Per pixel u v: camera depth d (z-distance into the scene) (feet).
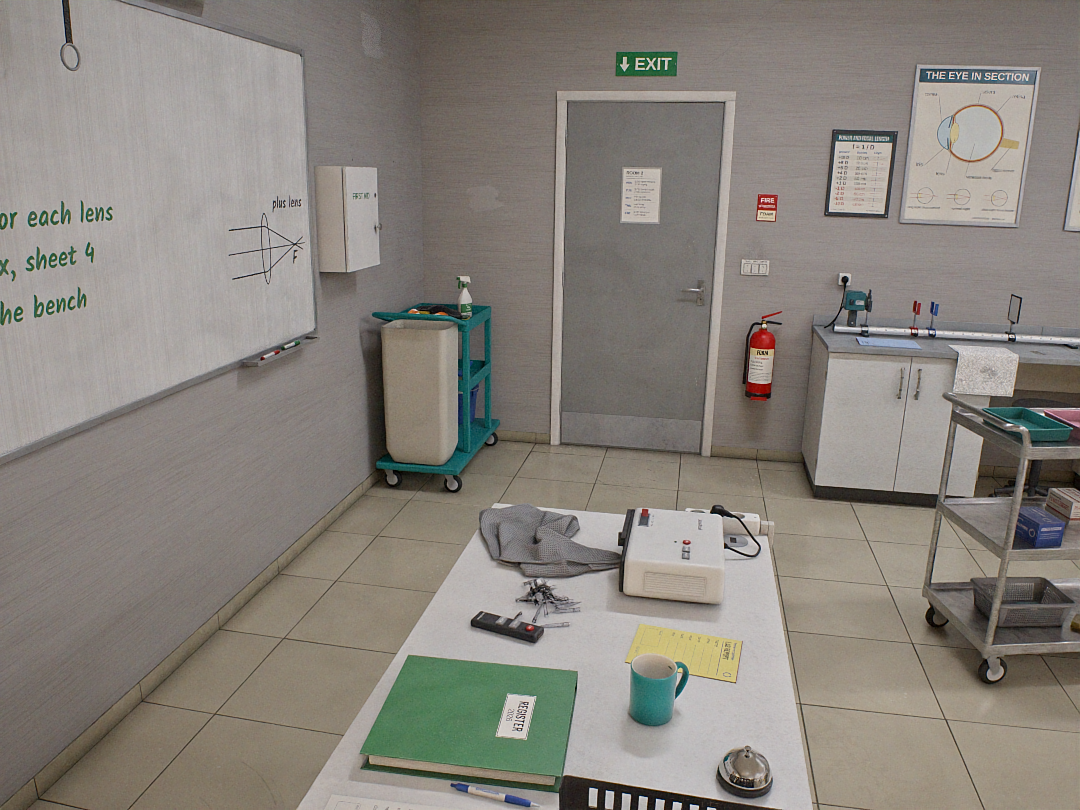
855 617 10.365
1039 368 14.587
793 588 11.107
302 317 11.453
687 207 15.256
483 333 16.671
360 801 3.885
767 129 14.619
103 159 7.350
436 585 11.067
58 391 7.016
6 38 6.161
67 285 7.034
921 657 9.475
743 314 15.565
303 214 11.263
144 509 8.370
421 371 13.565
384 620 10.163
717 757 4.239
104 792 7.146
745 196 14.996
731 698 4.735
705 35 14.405
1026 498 9.839
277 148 10.431
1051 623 9.186
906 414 13.448
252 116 9.786
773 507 13.873
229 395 9.834
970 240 14.432
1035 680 9.005
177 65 8.292
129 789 7.198
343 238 11.758
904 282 14.842
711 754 4.262
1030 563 11.865
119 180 7.585
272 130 10.273
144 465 8.329
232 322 9.697
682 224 15.355
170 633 8.929
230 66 9.238
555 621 5.552
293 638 9.714
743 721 4.530
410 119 15.230
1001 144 13.906
